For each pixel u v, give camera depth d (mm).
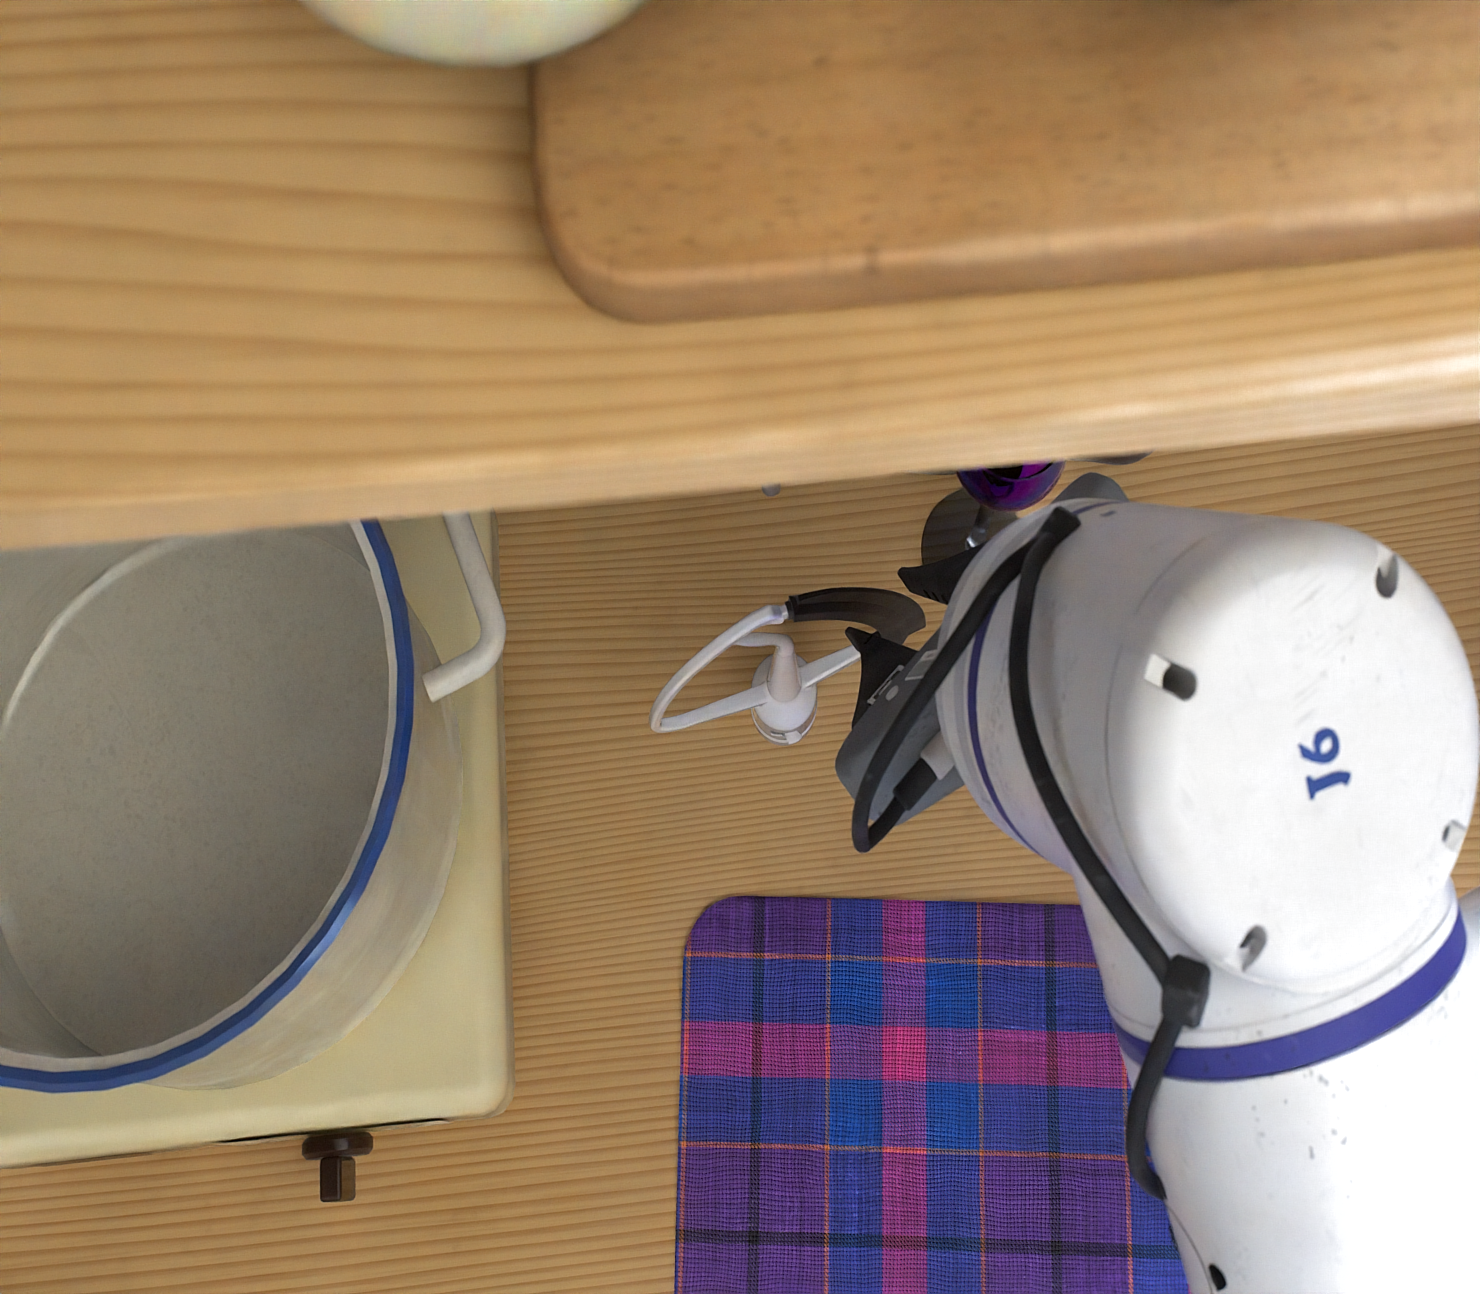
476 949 861
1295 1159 509
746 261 332
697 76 339
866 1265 890
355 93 358
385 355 348
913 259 333
